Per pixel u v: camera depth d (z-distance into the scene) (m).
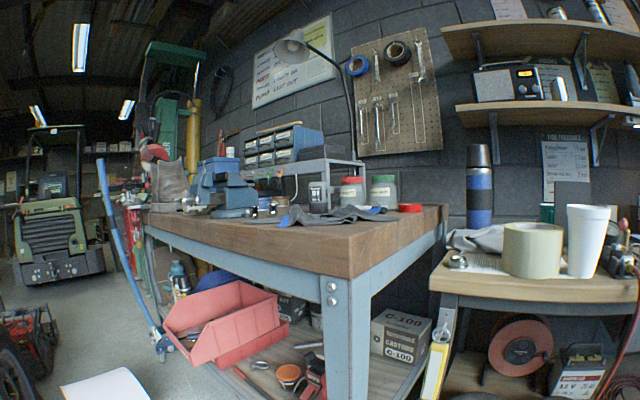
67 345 0.840
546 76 0.606
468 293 0.342
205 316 1.077
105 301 1.630
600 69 0.426
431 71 0.883
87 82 2.414
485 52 0.702
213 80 1.888
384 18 0.986
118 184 2.478
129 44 2.339
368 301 0.395
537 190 0.713
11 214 2.207
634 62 0.264
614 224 0.271
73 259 1.641
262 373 0.832
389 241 0.446
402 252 0.530
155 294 1.371
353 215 0.489
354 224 0.448
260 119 1.595
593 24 0.278
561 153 0.629
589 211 0.226
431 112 0.915
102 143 4.197
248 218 0.623
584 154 0.564
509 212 0.792
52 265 1.401
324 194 0.663
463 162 0.886
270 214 0.617
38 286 1.455
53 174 1.738
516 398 0.526
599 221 0.215
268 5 1.286
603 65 0.408
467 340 0.915
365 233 0.372
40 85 1.567
